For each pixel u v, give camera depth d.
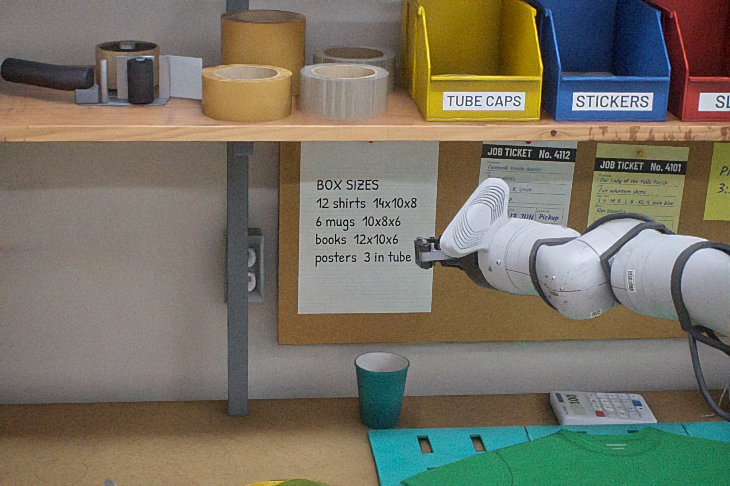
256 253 2.114
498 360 2.263
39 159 2.081
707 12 2.003
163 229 2.135
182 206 2.127
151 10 2.031
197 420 2.140
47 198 2.101
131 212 2.122
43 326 2.163
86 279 2.147
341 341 2.172
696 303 1.099
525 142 2.102
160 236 2.138
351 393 2.253
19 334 2.163
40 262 2.131
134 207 2.120
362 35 2.075
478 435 2.097
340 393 2.251
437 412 2.189
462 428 2.111
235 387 2.142
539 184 2.125
